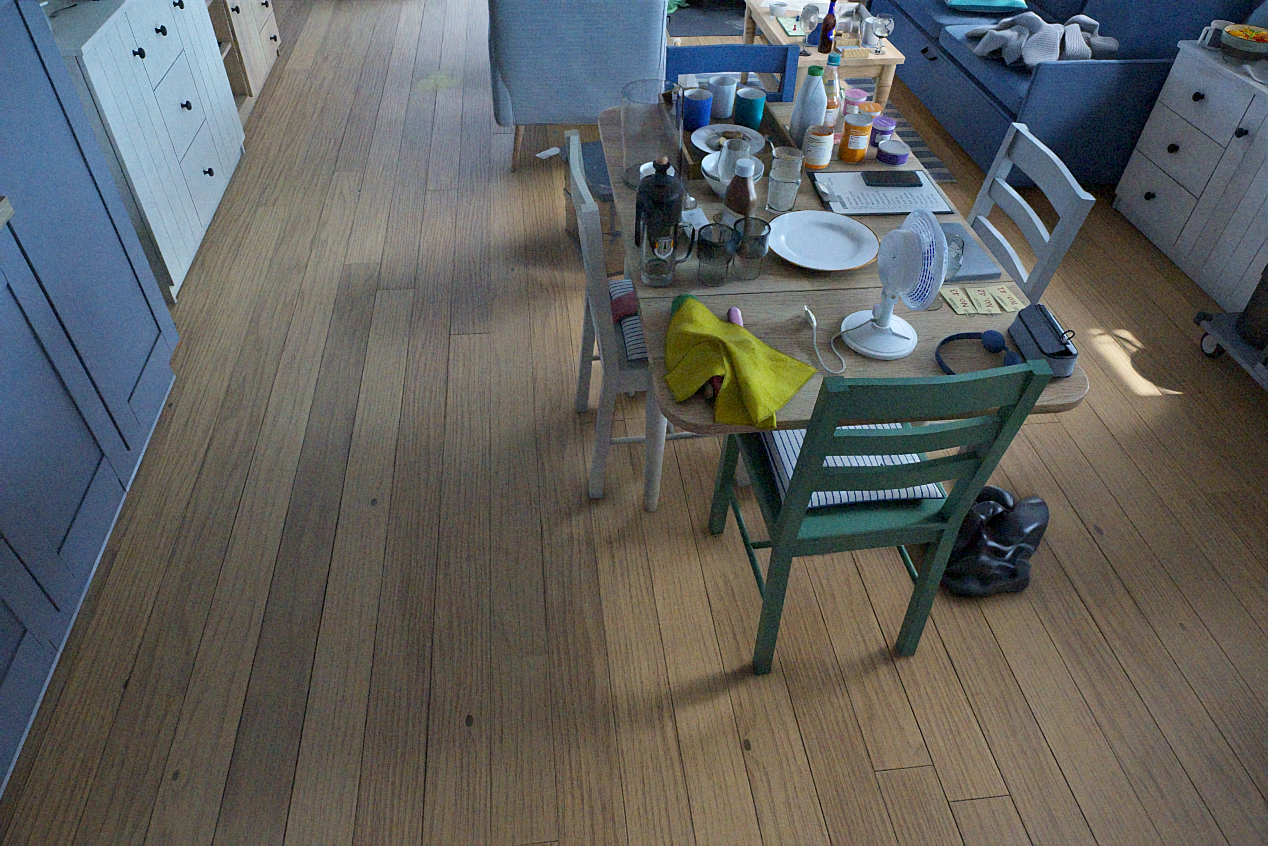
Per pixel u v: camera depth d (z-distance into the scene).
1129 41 3.762
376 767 1.809
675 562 2.230
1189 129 3.228
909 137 4.150
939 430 1.506
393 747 1.843
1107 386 2.811
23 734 1.828
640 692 1.955
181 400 2.630
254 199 3.543
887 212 2.096
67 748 1.819
